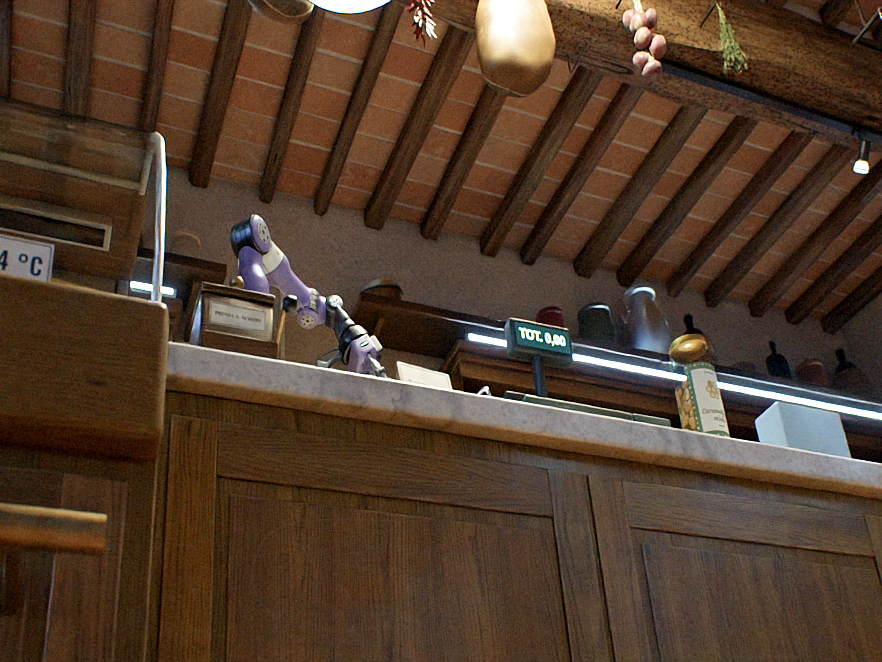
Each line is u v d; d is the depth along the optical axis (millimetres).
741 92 3635
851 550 1498
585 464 1372
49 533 746
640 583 1319
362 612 1138
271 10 2537
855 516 1534
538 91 4108
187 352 1168
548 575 1262
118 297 924
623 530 1341
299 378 1213
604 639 1252
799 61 3661
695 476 1445
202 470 1136
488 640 1187
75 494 861
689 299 5254
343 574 1150
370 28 3795
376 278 4466
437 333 4252
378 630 1136
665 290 5210
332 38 3815
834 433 1647
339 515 1182
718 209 4790
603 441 1365
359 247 4507
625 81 3584
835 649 1399
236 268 4187
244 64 3879
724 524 1419
